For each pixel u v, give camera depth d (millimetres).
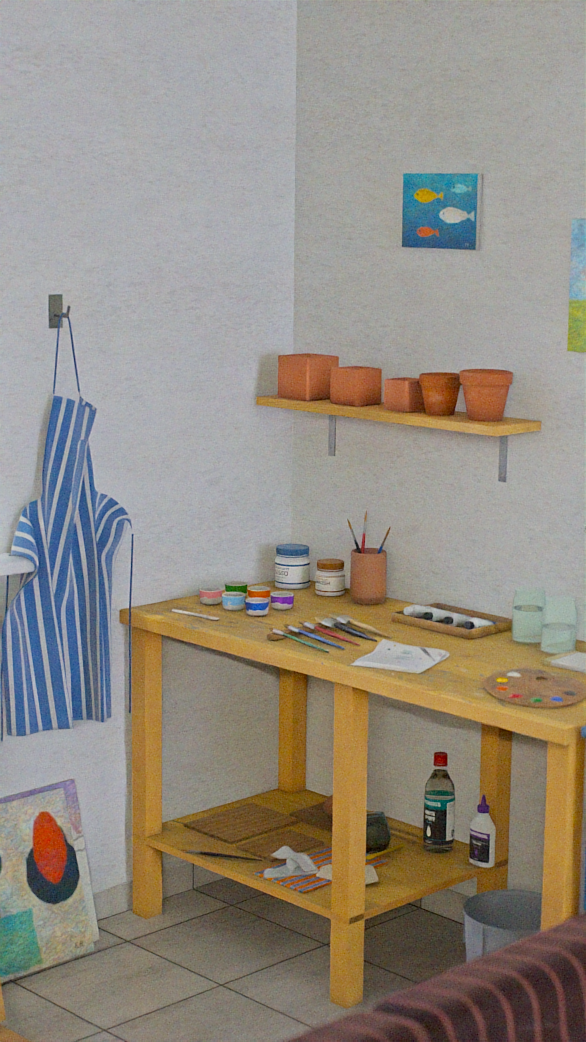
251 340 4778
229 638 4274
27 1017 4113
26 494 4341
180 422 4646
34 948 4354
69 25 4251
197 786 4852
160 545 4653
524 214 4282
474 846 4453
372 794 4859
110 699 4523
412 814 4761
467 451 4488
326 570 4719
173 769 4785
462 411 4486
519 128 4264
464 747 4605
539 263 4266
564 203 4196
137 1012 4144
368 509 4752
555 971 2439
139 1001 4201
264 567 4919
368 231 4643
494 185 4336
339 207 4706
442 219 4437
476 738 4572
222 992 4252
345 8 4614
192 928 4619
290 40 4736
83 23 4278
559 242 4218
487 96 4321
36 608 4365
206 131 4580
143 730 4591
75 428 4321
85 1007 4167
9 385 4266
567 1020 2434
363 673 3976
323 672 4056
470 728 4583
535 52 4207
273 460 4890
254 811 4805
